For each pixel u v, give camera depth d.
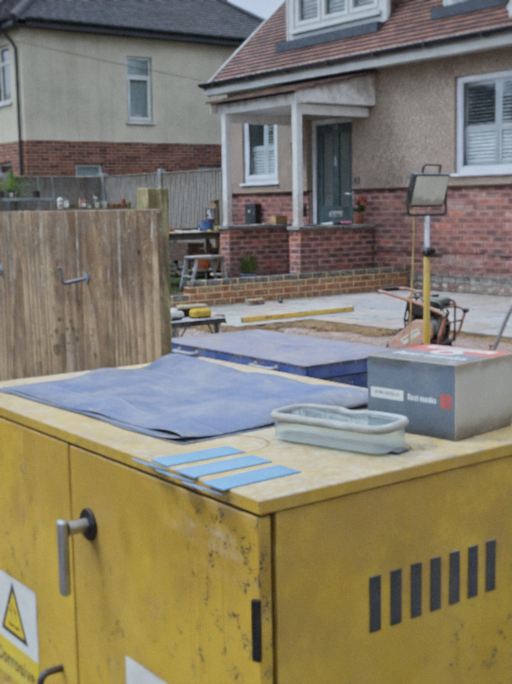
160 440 1.214
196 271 15.592
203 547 1.052
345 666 1.052
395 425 1.120
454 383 1.169
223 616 1.033
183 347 4.558
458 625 1.152
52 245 2.263
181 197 17.814
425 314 5.197
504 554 1.189
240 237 14.604
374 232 13.970
